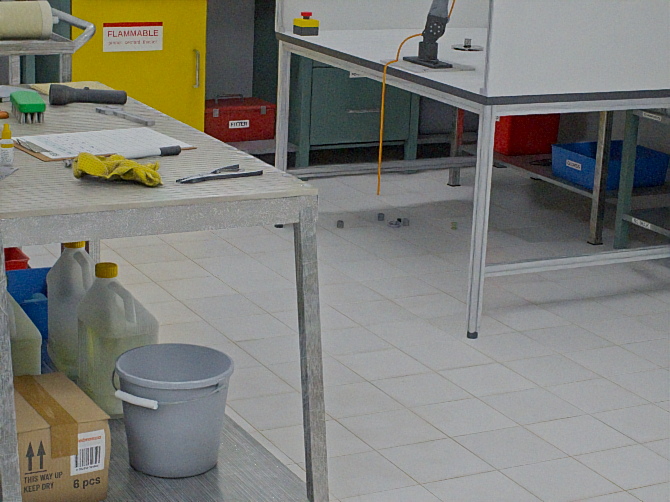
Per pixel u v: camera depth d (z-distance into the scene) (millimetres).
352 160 6654
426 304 4623
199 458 2768
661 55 4347
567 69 4204
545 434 3638
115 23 5640
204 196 2542
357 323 4413
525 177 6474
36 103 3085
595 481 3378
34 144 2867
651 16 4293
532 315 4562
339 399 3805
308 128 6136
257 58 6533
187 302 4535
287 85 5312
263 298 4609
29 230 2409
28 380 2768
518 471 3414
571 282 4929
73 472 2605
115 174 2588
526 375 4040
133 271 4829
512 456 3497
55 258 4935
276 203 2608
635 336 4407
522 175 6508
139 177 2570
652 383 4021
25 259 4069
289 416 3679
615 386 3986
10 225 2392
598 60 4246
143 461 2765
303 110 6104
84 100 3316
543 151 6087
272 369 3998
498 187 6258
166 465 2751
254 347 4164
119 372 2735
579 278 4979
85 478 2621
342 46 4973
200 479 2763
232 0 6524
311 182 6192
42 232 2420
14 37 3651
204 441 2761
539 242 5412
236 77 6629
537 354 4212
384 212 5747
